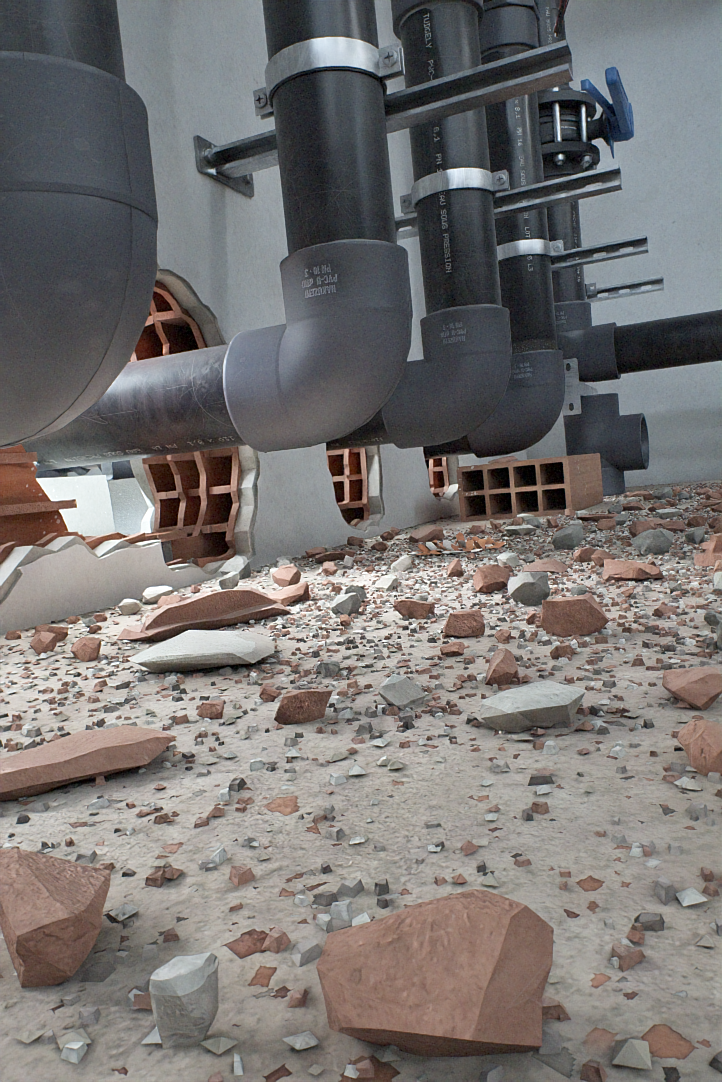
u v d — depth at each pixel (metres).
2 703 0.426
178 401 0.862
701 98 2.105
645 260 2.200
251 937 0.180
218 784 0.277
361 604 0.621
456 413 1.168
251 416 0.826
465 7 1.125
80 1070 0.143
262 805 0.255
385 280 0.778
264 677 0.420
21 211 0.401
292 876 0.207
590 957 0.161
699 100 2.107
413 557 0.942
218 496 1.080
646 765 0.256
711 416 2.176
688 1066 0.130
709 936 0.164
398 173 1.559
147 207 0.449
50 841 0.243
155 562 0.844
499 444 1.568
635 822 0.218
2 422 0.456
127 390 0.890
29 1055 0.149
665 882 0.181
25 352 0.425
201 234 0.953
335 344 0.776
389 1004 0.134
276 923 0.185
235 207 1.024
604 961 0.159
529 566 0.702
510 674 0.359
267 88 0.801
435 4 1.114
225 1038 0.146
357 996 0.136
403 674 0.403
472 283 1.143
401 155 1.580
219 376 0.840
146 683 0.439
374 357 0.785
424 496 1.585
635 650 0.405
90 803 0.266
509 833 0.219
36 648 0.556
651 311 2.208
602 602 0.539
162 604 0.695
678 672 0.318
